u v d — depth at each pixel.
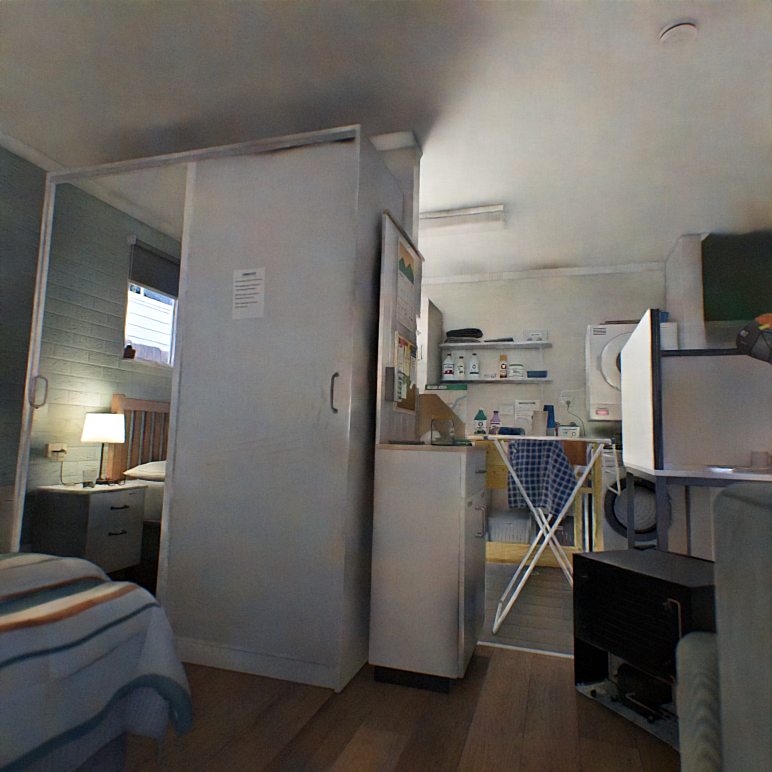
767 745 0.552
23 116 2.639
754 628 0.582
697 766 0.758
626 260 4.411
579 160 2.880
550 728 1.675
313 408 2.054
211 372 2.212
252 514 2.082
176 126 2.675
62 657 0.866
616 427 4.421
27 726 0.803
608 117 2.498
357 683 1.937
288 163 2.212
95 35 2.083
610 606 1.791
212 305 2.248
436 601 1.912
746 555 0.604
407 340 2.387
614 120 2.520
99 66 2.258
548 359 4.646
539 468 2.556
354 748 1.535
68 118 2.641
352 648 1.981
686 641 0.837
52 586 1.026
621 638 1.737
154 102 2.488
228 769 1.426
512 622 2.637
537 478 2.555
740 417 3.396
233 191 2.280
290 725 1.646
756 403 3.378
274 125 2.637
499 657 2.207
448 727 1.660
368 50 2.111
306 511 2.015
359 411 2.061
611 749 1.573
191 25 2.014
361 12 1.926
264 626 2.014
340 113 2.523
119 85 2.376
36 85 2.398
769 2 1.844
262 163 2.251
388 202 2.430
